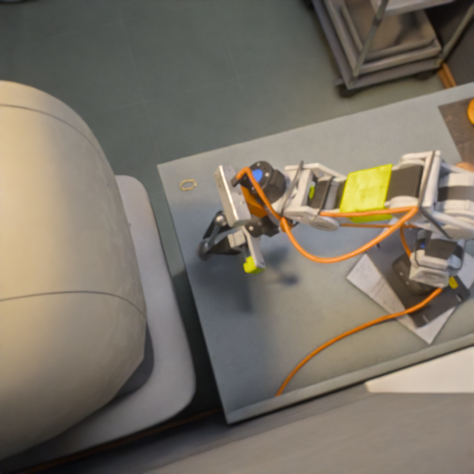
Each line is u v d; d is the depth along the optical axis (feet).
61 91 6.742
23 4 7.123
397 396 1.767
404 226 2.849
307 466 1.048
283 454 1.300
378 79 6.583
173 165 3.423
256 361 3.067
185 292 6.017
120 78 6.832
